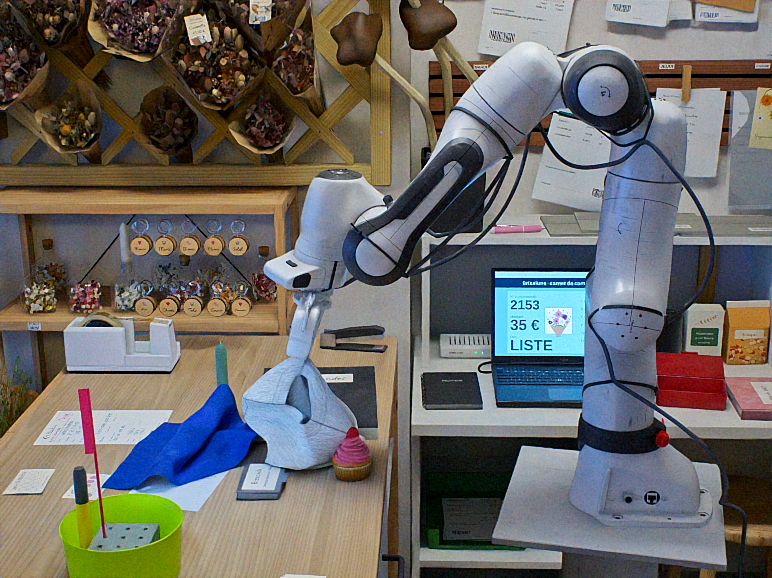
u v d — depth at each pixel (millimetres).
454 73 2775
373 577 1486
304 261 1721
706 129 2780
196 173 2556
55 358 2864
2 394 2267
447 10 2411
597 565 1755
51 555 1547
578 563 1777
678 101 2764
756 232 2649
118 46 2367
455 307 2964
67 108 2502
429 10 2401
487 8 2720
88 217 2754
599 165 1608
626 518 1713
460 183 1597
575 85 1527
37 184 2579
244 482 1723
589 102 1525
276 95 2447
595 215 2797
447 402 2500
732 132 2781
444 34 2414
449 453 3082
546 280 2724
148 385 2162
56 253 2784
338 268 1728
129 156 2706
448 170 1594
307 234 1714
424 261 1644
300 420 1775
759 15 2726
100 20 2381
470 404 2495
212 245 2271
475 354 2804
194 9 2338
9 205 2445
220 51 2362
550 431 2413
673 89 2756
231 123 2430
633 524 1707
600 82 1512
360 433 1907
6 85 2387
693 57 2761
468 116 1610
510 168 2858
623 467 1710
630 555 1633
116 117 2539
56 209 2443
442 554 2578
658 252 1617
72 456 1855
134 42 2359
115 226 2758
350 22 2334
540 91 1592
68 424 1981
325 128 2527
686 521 1704
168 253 2279
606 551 1641
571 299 2721
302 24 2389
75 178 2571
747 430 2394
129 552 1408
